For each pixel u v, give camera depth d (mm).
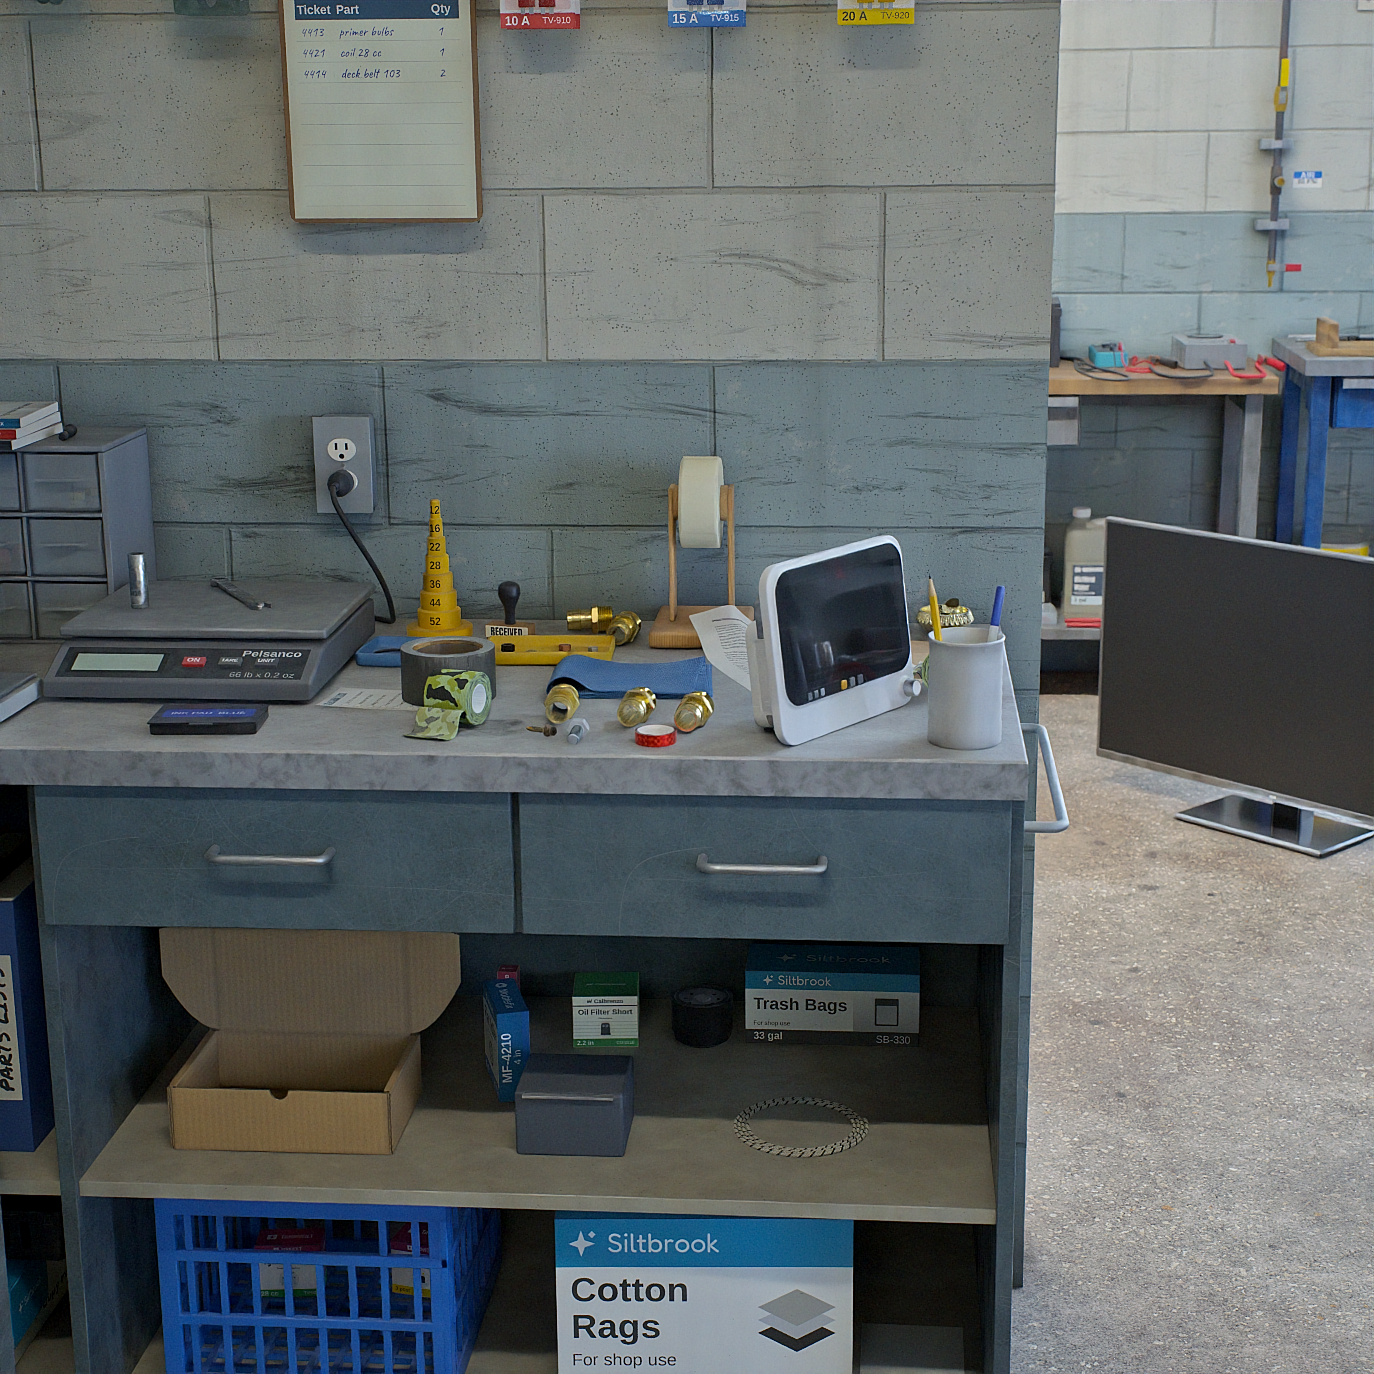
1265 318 5949
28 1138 2545
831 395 2753
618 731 2346
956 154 2670
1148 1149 3417
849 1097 2661
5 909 2477
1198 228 5907
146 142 2749
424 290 2764
